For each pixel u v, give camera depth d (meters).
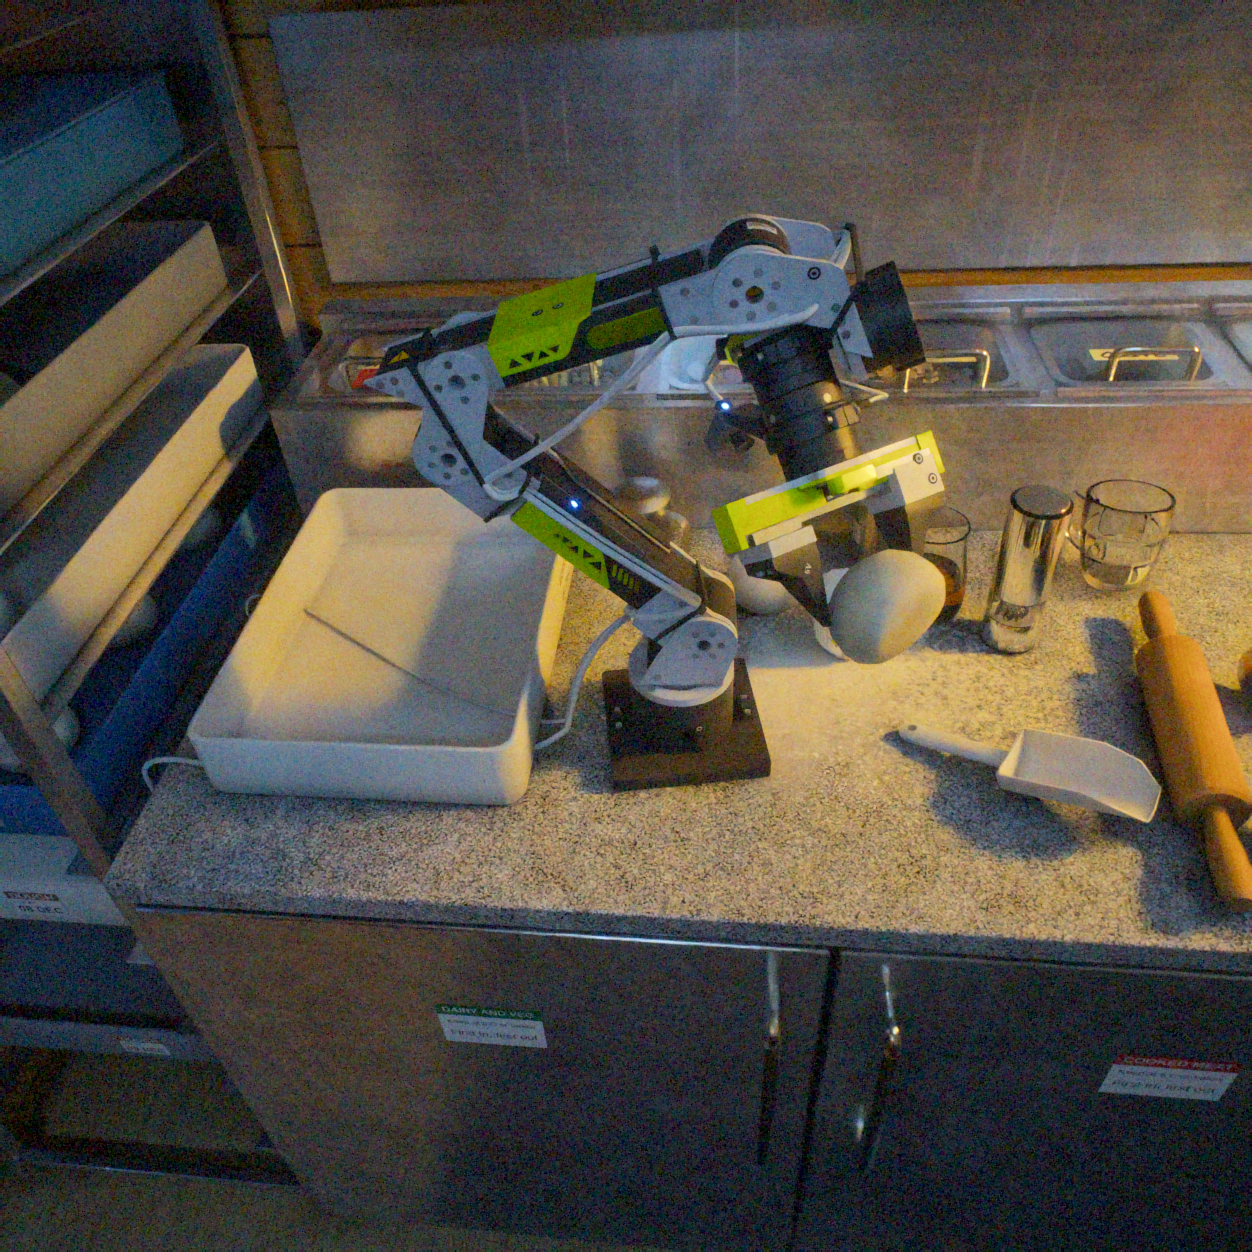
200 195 1.230
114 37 1.124
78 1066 1.688
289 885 0.850
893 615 0.666
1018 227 1.187
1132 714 0.929
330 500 1.182
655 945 0.831
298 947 0.899
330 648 1.070
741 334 0.663
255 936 0.895
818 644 1.030
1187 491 1.094
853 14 1.065
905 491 0.712
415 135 1.196
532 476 0.760
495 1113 1.082
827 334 0.653
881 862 0.826
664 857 0.845
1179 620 1.020
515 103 1.160
